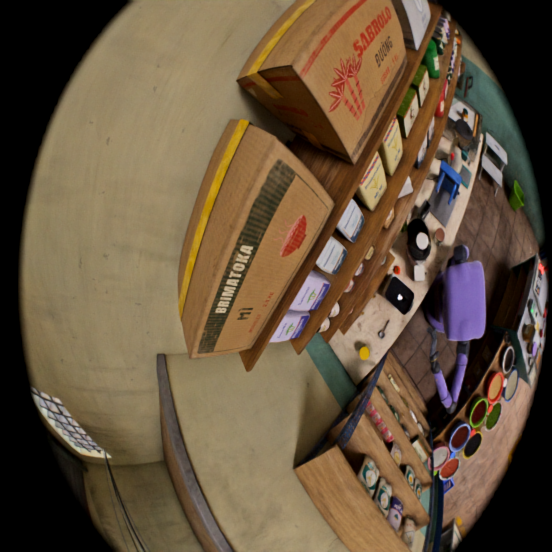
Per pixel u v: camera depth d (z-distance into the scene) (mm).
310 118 250
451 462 640
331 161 346
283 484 532
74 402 261
